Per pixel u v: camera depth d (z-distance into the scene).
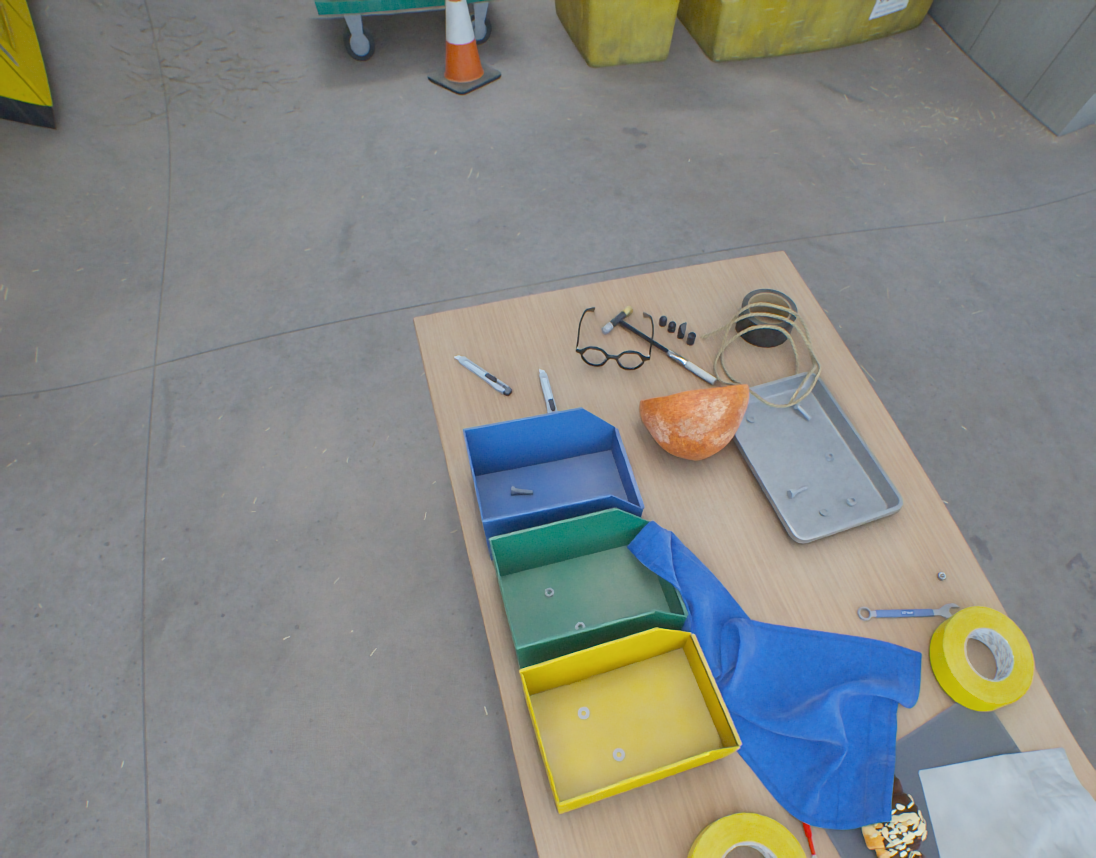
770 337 1.173
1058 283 2.575
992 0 3.275
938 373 2.309
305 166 2.830
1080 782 0.843
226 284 2.459
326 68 3.255
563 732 0.863
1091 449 2.173
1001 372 2.326
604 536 0.946
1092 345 2.411
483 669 1.772
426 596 1.869
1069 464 2.140
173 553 1.916
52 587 1.853
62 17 3.211
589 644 0.863
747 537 1.011
